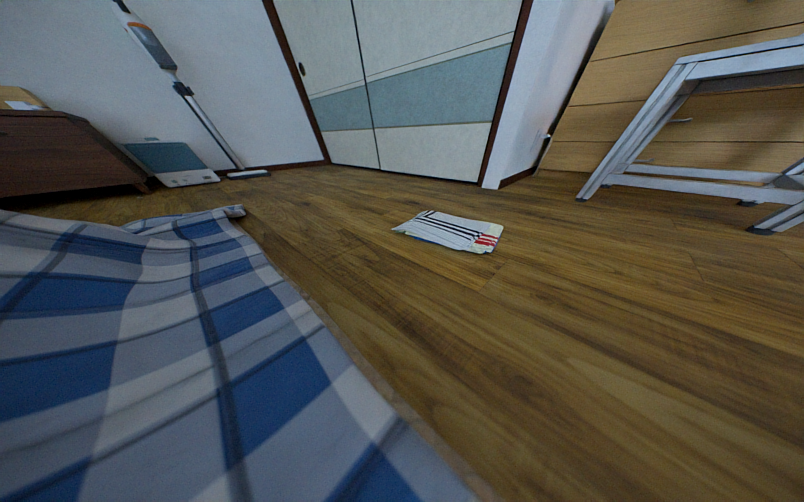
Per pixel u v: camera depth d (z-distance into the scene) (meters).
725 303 0.293
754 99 0.611
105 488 0.127
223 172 1.348
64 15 0.776
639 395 0.193
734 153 0.691
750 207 0.641
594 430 0.171
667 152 0.783
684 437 0.166
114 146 0.970
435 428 0.175
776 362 0.218
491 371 0.216
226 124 1.243
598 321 0.269
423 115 0.929
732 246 0.433
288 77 1.333
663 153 0.791
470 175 0.969
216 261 0.375
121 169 0.840
